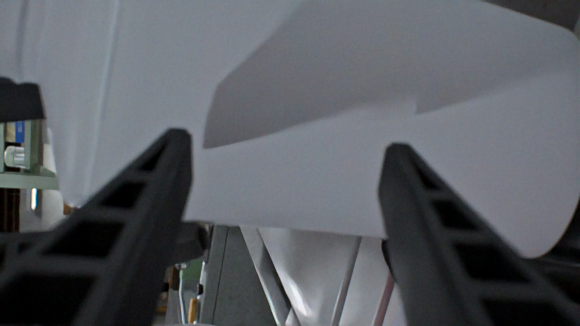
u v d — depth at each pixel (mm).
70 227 71
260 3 124
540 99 159
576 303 232
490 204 157
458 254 76
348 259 593
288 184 132
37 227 5801
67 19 110
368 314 539
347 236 596
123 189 84
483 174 153
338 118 132
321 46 130
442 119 144
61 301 65
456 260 70
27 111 166
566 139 163
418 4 147
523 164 157
